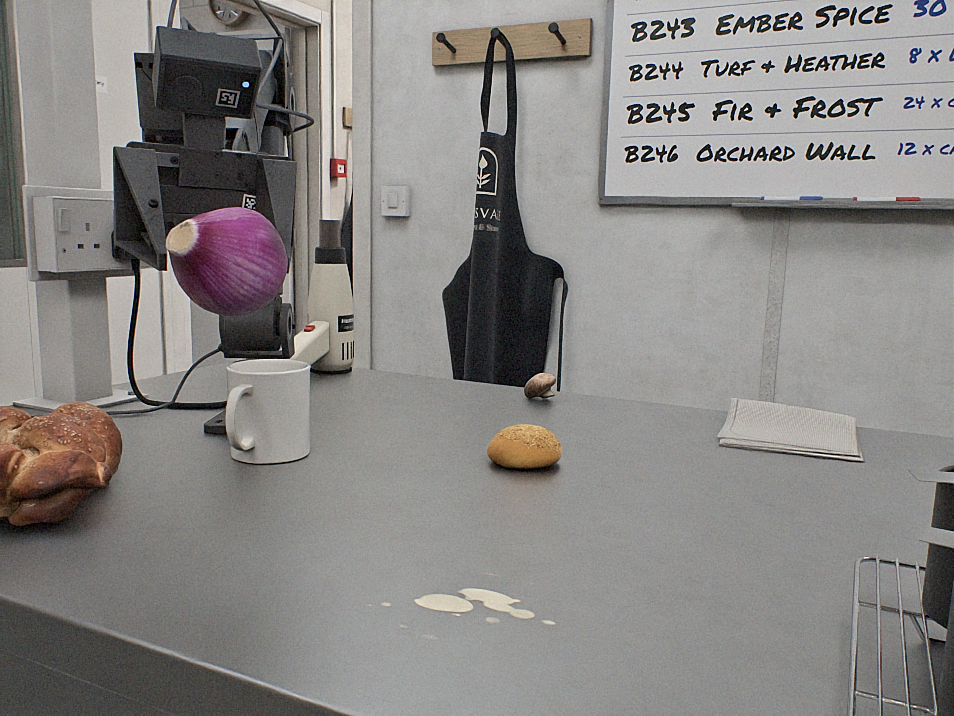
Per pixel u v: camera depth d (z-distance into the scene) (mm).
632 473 794
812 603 525
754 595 534
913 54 1763
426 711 399
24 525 610
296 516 657
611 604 517
